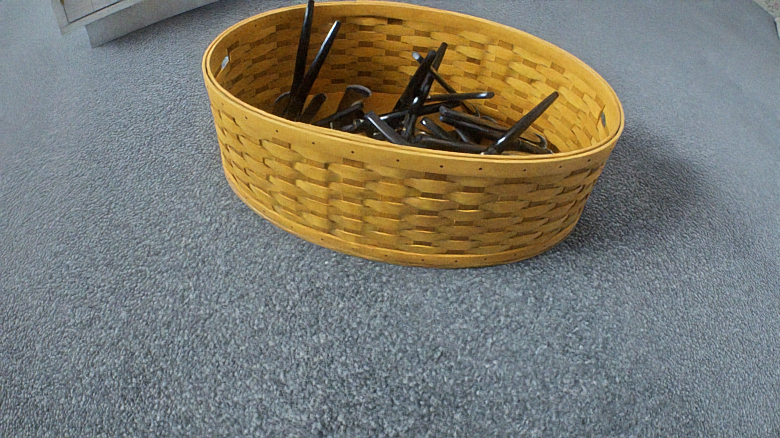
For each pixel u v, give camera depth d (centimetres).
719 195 61.3
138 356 40.3
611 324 46.9
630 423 39.9
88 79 67.2
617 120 42.4
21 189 51.4
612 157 63.3
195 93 65.0
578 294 49.0
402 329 45.3
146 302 44.1
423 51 57.5
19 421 32.8
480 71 57.5
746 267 53.0
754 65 96.6
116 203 51.5
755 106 81.5
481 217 43.3
